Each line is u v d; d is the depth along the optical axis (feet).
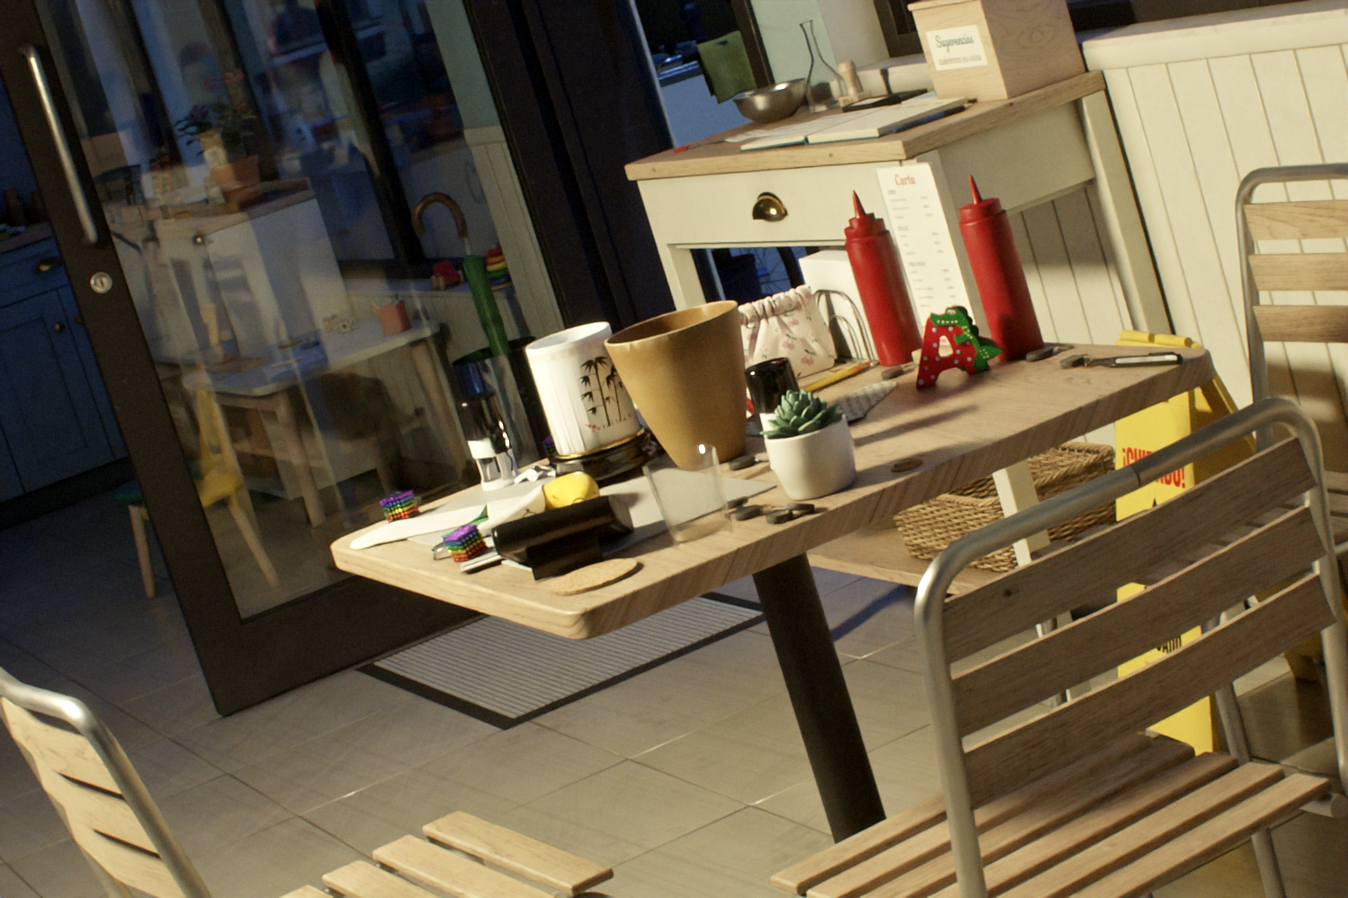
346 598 18.999
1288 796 8.087
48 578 25.927
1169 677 7.565
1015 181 13.087
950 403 9.747
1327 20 11.567
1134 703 7.514
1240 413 7.558
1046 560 7.283
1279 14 11.955
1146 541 7.417
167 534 18.451
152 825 8.310
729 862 13.107
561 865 9.284
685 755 14.939
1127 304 13.430
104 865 9.126
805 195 13.838
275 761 17.237
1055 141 13.170
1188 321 13.300
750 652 16.523
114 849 8.876
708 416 9.800
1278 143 12.184
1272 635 7.774
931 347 10.106
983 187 13.015
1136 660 12.724
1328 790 8.116
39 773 9.517
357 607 19.035
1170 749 8.695
